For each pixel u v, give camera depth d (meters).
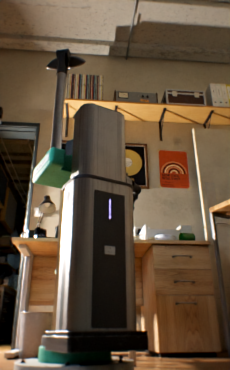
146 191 3.228
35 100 3.557
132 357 1.594
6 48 3.825
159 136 3.511
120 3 3.272
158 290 2.208
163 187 3.264
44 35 3.709
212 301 2.211
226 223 2.928
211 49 3.883
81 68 3.804
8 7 3.385
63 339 1.102
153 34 3.704
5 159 6.390
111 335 1.146
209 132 3.399
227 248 2.896
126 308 1.228
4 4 3.354
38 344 2.049
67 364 1.142
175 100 3.370
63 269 1.272
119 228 1.343
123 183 1.440
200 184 3.138
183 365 1.618
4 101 3.515
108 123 1.560
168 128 3.565
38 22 3.552
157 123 3.580
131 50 3.822
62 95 1.727
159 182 3.283
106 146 1.501
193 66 3.979
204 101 3.397
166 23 3.572
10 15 3.471
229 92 3.485
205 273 2.285
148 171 3.296
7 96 3.545
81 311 1.146
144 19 3.525
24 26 3.598
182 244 2.358
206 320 2.157
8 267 6.346
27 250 2.386
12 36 3.679
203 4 3.310
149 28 3.630
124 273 1.278
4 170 6.646
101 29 3.639
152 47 3.808
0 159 6.312
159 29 3.643
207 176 3.180
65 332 1.100
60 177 1.622
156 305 2.167
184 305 2.183
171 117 3.510
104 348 1.117
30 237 2.408
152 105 3.321
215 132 3.406
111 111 1.599
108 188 1.391
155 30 3.655
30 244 2.334
